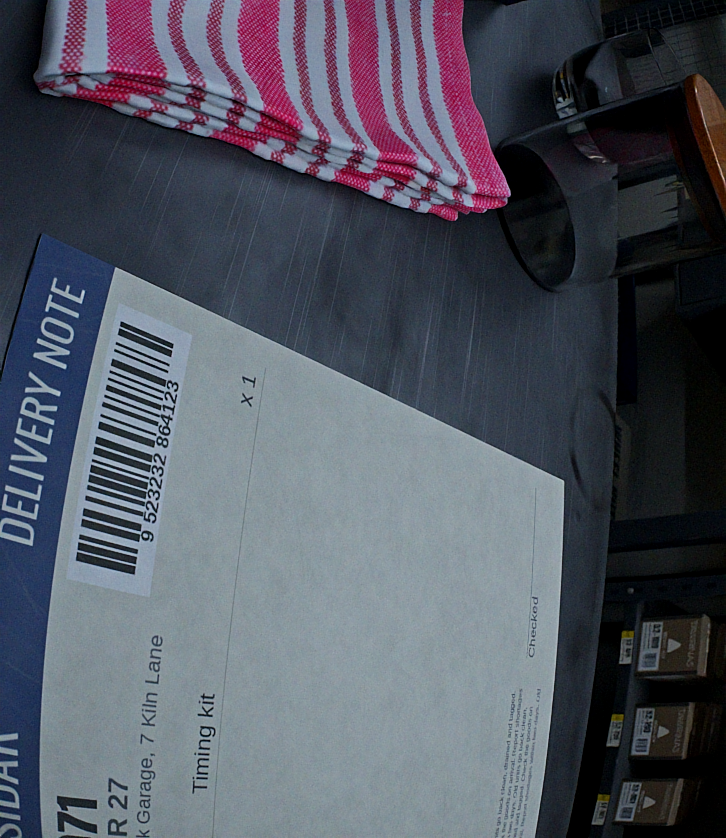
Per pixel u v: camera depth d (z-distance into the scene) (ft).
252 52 0.871
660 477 6.345
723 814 4.600
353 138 0.941
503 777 1.093
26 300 0.661
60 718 0.616
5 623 0.597
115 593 0.690
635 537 4.645
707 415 6.253
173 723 0.707
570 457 1.385
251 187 0.900
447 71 1.179
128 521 0.714
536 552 1.243
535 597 1.222
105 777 0.635
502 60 1.470
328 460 0.925
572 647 1.305
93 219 0.731
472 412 1.169
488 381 1.216
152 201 0.789
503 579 1.160
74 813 0.596
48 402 0.667
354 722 0.888
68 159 0.713
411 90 1.122
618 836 4.072
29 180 0.676
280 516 0.858
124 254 0.755
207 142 0.857
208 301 0.830
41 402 0.662
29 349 0.659
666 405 6.576
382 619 0.952
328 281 0.977
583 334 1.505
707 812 4.710
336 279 0.989
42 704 0.606
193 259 0.822
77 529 0.671
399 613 0.977
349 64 1.020
